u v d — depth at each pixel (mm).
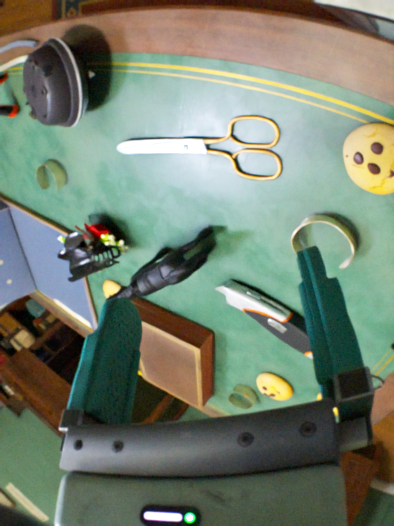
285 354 460
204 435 93
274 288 396
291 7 678
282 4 683
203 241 413
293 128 263
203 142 315
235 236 380
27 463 2020
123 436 103
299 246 329
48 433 2238
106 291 605
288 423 86
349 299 341
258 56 233
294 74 228
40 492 1866
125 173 413
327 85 220
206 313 502
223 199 357
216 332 519
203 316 511
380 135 211
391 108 201
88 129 397
